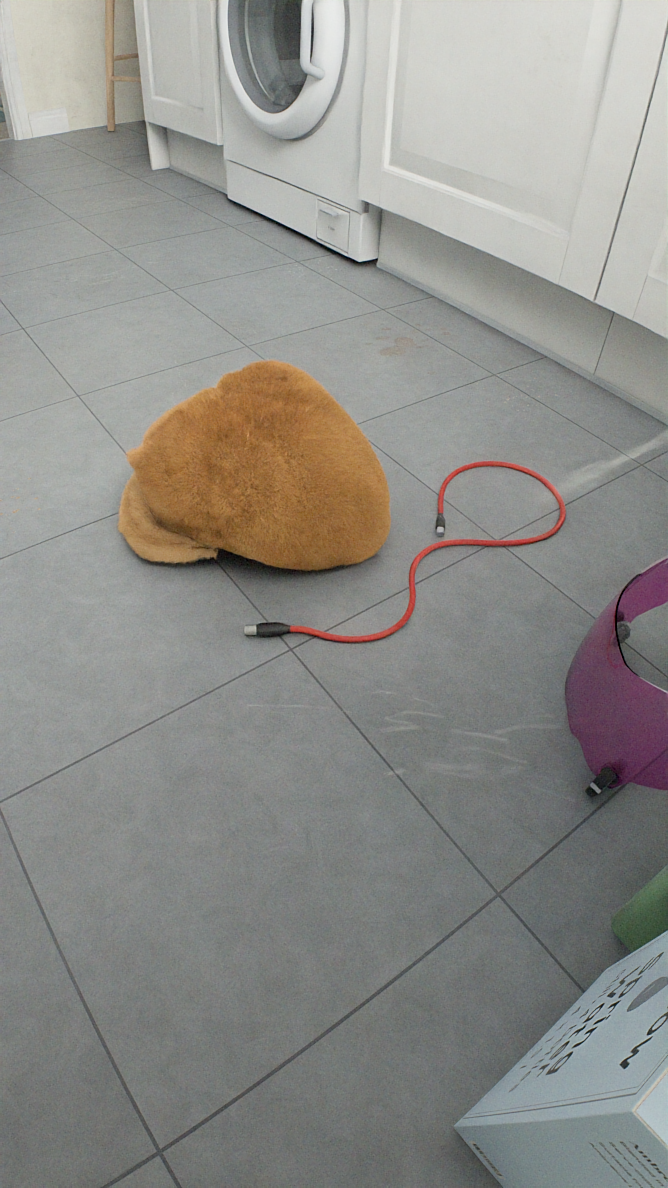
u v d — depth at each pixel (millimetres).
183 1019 435
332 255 1427
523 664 664
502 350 1141
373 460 729
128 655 649
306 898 498
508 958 473
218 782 561
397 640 678
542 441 946
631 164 796
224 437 611
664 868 492
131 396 981
